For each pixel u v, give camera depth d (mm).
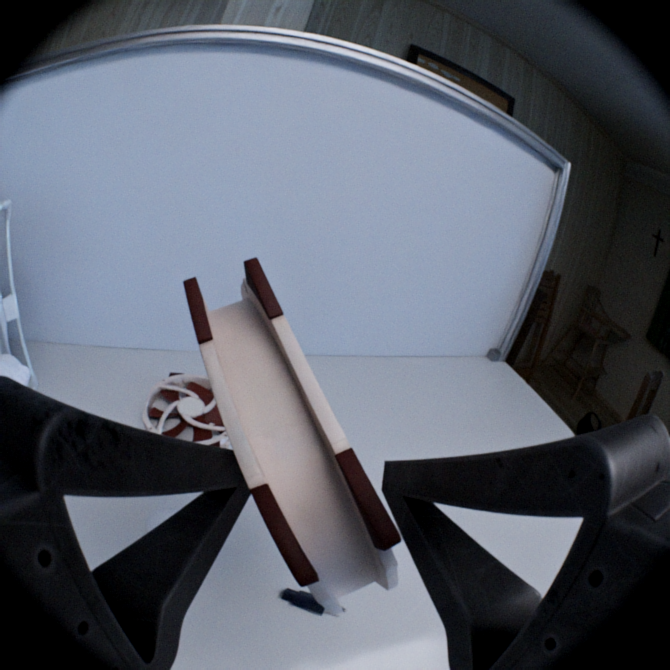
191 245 488
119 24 690
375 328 675
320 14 1012
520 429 568
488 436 537
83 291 456
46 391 369
